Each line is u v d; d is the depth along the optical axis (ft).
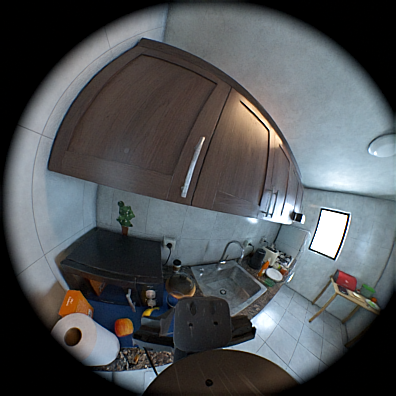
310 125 1.131
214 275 2.272
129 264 0.821
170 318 0.247
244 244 3.201
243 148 1.099
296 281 3.432
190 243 2.184
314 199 4.094
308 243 3.844
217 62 0.590
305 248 3.919
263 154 1.326
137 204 1.508
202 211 2.180
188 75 0.516
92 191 0.898
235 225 2.774
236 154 1.061
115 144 0.474
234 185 1.122
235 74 0.806
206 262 2.552
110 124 0.386
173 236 1.958
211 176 0.934
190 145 0.777
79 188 0.582
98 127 0.328
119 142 0.489
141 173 0.637
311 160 2.301
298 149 2.276
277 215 1.908
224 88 0.748
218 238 2.560
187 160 0.796
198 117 0.735
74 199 0.509
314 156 2.009
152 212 1.676
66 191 0.360
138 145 0.585
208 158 0.883
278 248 4.559
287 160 1.935
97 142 0.371
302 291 2.681
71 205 0.460
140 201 1.530
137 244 1.305
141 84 0.357
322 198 3.542
